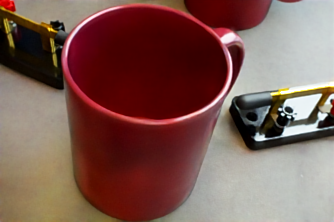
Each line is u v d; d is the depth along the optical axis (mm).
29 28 300
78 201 249
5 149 266
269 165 282
